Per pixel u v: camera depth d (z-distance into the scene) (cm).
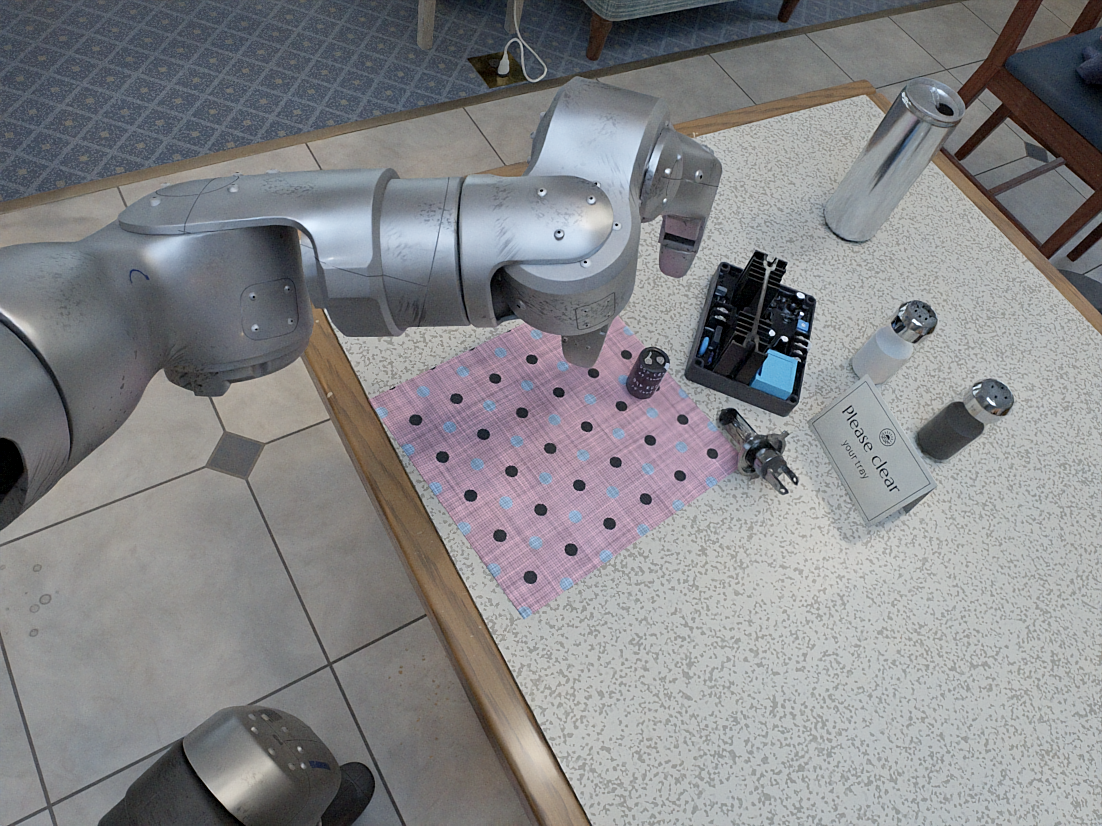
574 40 213.0
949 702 54.9
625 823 46.7
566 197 28.1
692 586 55.6
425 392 59.2
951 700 55.0
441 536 53.8
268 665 116.5
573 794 47.1
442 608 51.2
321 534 128.5
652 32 222.6
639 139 29.1
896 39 249.0
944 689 55.3
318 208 27.7
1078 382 74.5
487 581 52.8
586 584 54.1
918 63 244.0
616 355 64.7
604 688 50.6
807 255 75.9
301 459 134.5
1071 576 62.6
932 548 61.3
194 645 115.8
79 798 103.0
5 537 118.1
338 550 127.7
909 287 76.5
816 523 60.3
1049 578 62.1
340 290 28.1
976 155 224.0
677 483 59.5
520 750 47.6
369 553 128.5
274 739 51.7
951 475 65.5
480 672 49.6
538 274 28.1
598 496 57.6
